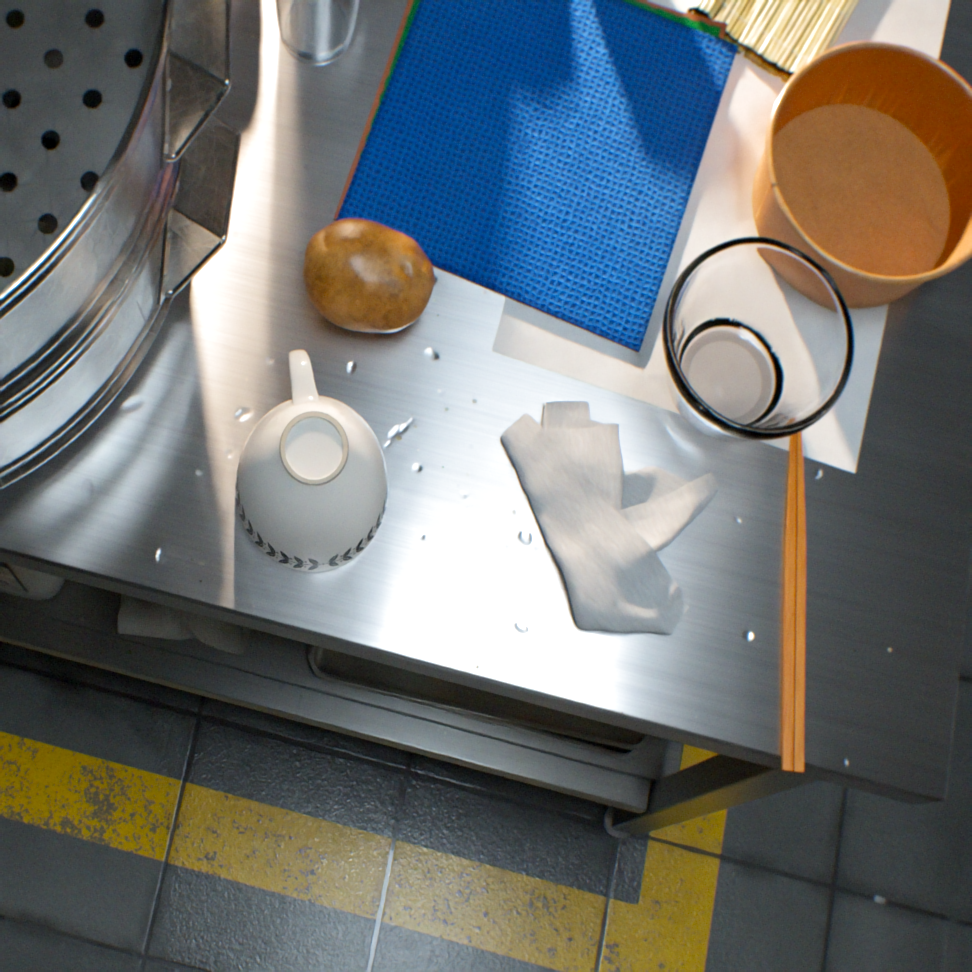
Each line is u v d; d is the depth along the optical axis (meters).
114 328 0.895
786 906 1.691
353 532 0.917
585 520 0.950
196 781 1.719
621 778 1.504
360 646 0.948
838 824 1.714
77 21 0.878
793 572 0.949
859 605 0.950
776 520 0.963
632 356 0.989
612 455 0.961
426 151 1.019
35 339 0.810
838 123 1.022
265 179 1.018
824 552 0.959
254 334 0.991
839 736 0.930
